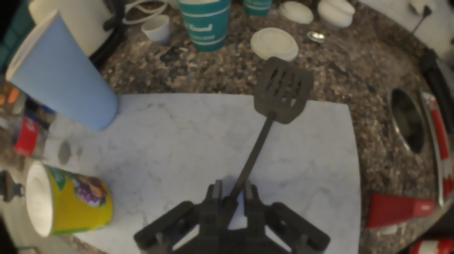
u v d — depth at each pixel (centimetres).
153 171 18.6
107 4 29.5
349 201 17.7
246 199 13.9
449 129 20.0
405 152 20.6
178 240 10.8
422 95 24.0
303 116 21.7
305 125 21.3
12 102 21.4
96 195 14.0
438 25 18.1
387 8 26.4
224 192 18.1
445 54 25.8
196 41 23.4
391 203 13.5
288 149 20.1
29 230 61.3
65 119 20.5
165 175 18.5
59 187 8.8
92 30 19.4
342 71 25.8
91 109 15.8
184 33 27.6
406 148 20.9
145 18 29.0
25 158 16.9
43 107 16.9
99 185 15.7
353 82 25.1
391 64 28.9
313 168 19.3
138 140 19.8
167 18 24.0
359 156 20.3
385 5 25.8
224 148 19.9
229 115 21.4
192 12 17.6
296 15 29.6
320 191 18.3
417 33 27.8
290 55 25.3
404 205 11.2
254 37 26.5
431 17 18.0
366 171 19.5
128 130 20.3
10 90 24.9
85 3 14.9
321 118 21.8
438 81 23.5
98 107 16.9
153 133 20.3
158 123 20.8
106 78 23.9
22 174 15.4
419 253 41.7
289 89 23.6
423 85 28.4
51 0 8.4
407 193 17.8
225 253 8.1
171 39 27.0
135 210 16.7
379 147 20.8
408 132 35.5
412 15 23.0
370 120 22.5
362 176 19.2
